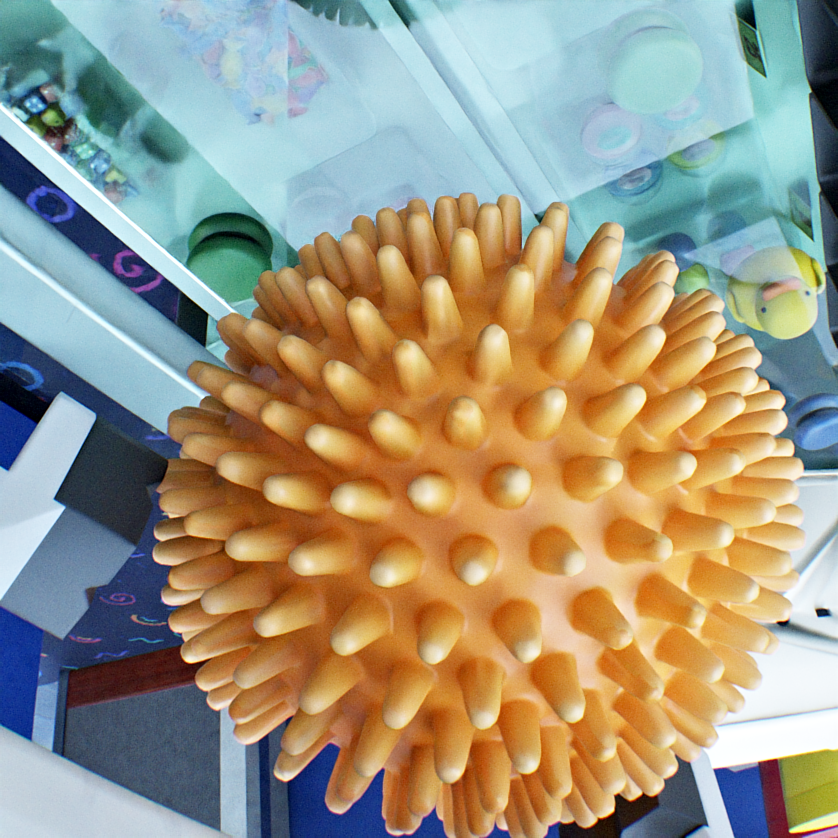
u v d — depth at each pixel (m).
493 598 0.079
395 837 2.340
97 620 2.721
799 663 0.255
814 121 0.179
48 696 3.327
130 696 2.900
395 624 0.080
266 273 0.108
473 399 0.079
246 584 0.086
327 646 0.084
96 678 3.010
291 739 0.082
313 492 0.083
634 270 0.115
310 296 0.093
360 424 0.086
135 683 2.918
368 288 0.100
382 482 0.083
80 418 0.094
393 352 0.082
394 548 0.078
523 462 0.082
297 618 0.081
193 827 0.055
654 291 0.092
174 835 0.054
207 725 2.694
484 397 0.085
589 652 0.080
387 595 0.081
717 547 0.079
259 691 0.088
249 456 0.087
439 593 0.079
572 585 0.080
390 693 0.077
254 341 0.094
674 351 0.090
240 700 0.087
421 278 0.099
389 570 0.074
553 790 0.077
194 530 0.087
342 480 0.085
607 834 0.105
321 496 0.084
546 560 0.076
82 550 0.085
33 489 0.081
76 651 2.933
